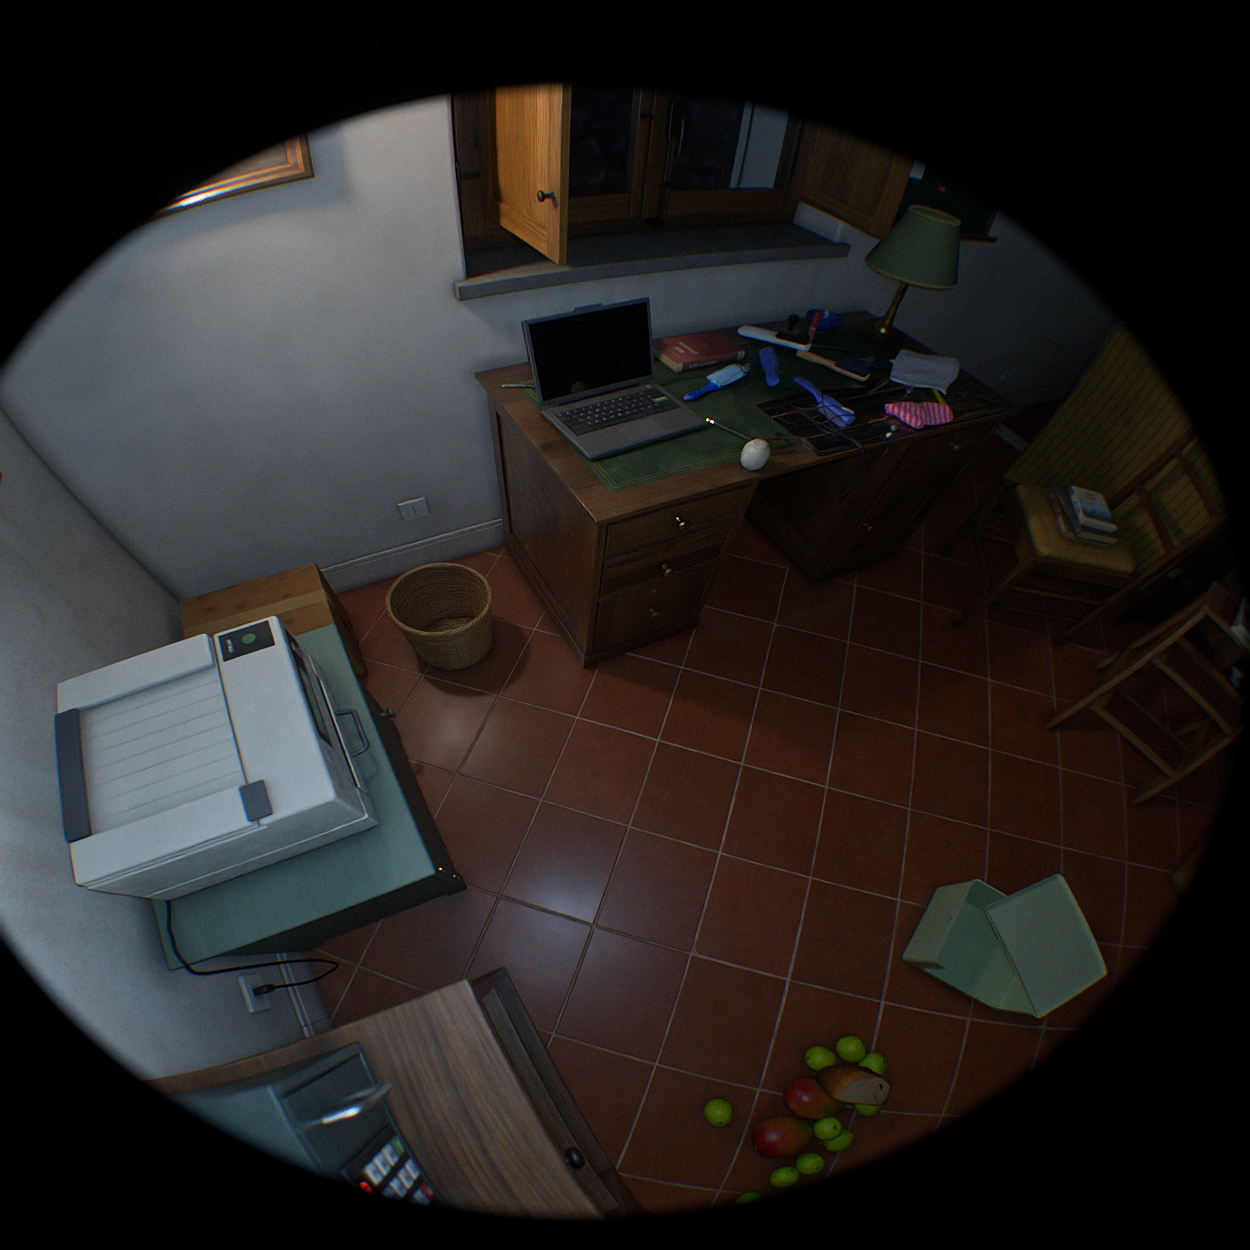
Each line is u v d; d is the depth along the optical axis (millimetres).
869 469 1589
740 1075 1199
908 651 1887
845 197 1252
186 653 843
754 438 1300
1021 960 1192
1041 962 1187
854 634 1919
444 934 1364
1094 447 1790
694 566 1519
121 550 1387
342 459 1502
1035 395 2773
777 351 1545
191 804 713
